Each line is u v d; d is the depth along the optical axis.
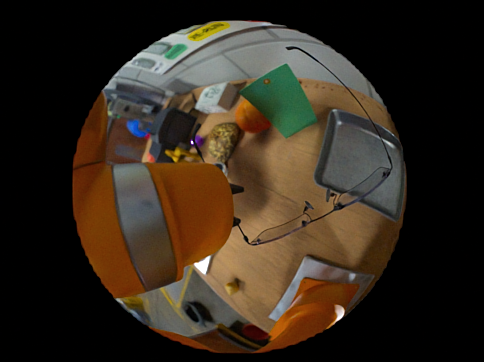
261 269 0.287
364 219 0.182
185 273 1.915
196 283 1.743
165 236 0.054
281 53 0.237
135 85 0.694
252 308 0.275
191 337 0.768
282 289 0.248
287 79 0.161
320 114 0.255
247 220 0.329
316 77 0.271
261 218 0.309
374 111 0.166
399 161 0.125
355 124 0.198
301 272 0.225
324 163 0.236
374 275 0.123
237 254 0.330
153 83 0.660
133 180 0.054
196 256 0.087
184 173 0.082
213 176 0.096
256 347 0.770
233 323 1.267
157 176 0.064
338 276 0.179
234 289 0.291
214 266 0.367
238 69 0.390
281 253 0.268
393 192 0.140
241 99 0.401
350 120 0.200
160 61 0.350
